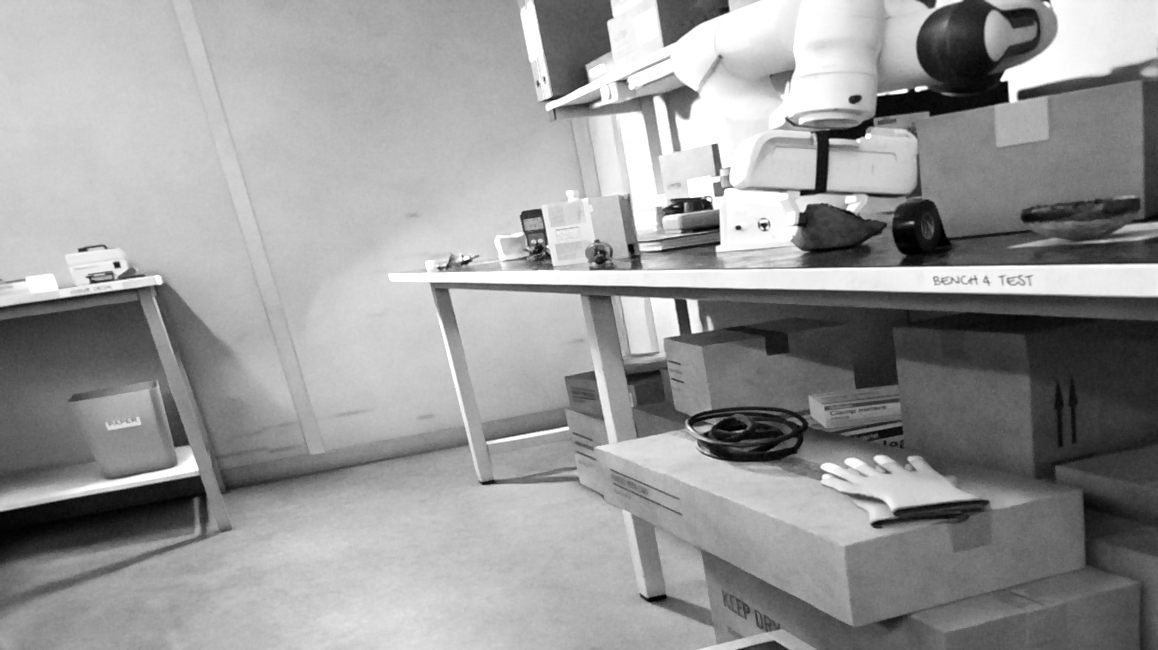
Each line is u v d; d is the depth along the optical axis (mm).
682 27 2119
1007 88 1649
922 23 1066
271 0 3066
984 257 766
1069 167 931
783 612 1237
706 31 1357
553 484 2873
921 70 1087
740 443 1261
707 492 1186
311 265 3303
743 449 1355
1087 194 931
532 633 1836
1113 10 1501
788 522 1032
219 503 2836
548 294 3543
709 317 2991
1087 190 930
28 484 3007
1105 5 1510
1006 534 991
